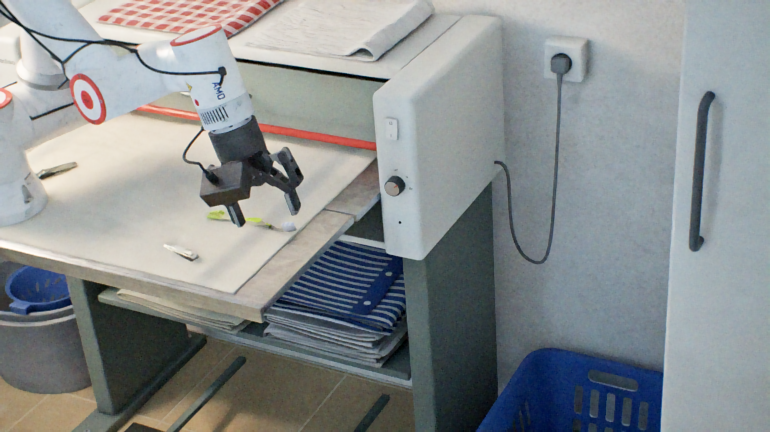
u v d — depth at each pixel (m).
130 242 2.065
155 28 2.396
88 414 2.997
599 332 2.641
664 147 2.348
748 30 1.499
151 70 1.733
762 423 1.778
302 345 2.535
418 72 2.119
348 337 2.465
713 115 1.575
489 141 2.378
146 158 2.338
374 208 2.347
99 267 2.006
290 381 3.052
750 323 1.704
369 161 2.260
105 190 2.236
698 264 1.695
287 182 1.822
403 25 2.259
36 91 2.131
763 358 1.722
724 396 1.785
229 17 2.396
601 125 2.388
